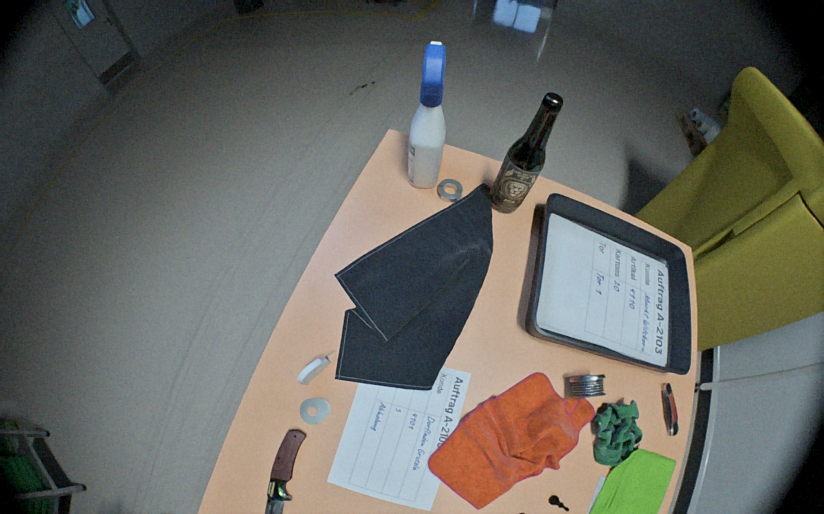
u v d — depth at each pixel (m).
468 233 0.461
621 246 0.446
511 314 0.407
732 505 0.462
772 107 0.340
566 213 0.465
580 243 0.448
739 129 0.515
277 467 0.302
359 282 0.427
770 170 0.390
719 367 0.968
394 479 0.312
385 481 0.311
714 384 0.950
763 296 0.545
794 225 0.315
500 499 0.295
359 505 0.296
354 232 0.465
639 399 0.338
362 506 0.295
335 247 0.454
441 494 0.303
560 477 0.301
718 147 0.647
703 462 0.773
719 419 0.820
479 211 0.473
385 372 0.373
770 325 0.605
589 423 0.332
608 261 0.434
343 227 0.469
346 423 0.345
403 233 0.462
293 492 0.300
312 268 0.439
